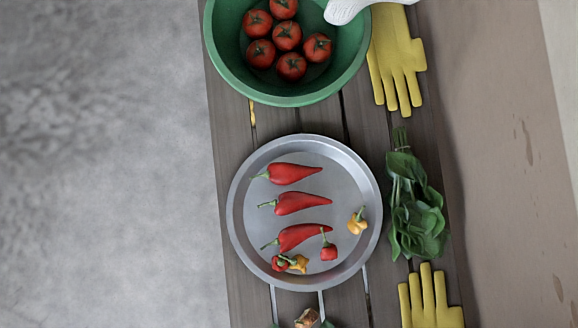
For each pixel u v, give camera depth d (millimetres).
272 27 1229
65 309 1892
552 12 737
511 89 887
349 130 1218
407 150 1181
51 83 2000
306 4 1254
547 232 823
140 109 1986
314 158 1207
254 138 1532
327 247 1157
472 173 1109
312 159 1207
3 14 2036
